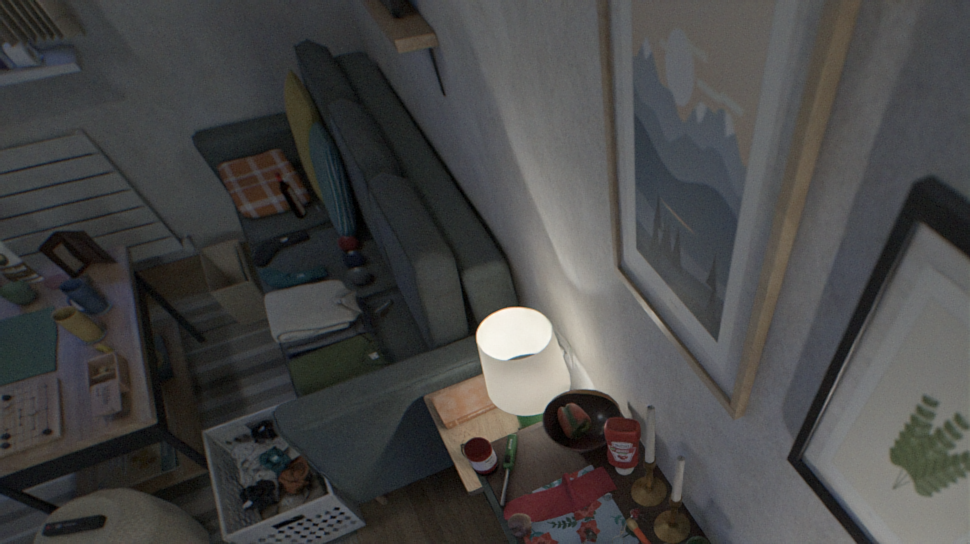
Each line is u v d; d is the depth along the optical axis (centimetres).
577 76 71.2
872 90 35.4
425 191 170.3
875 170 37.9
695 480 102.4
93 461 168.9
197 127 225.8
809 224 45.9
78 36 191.2
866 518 55.9
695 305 68.0
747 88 43.2
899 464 47.4
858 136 37.9
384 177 161.5
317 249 208.6
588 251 97.8
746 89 43.3
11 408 162.0
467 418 153.5
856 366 46.6
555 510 113.9
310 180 216.2
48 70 183.9
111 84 204.1
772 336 58.3
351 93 191.3
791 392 59.9
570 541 110.6
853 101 37.0
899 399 43.8
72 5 185.2
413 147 182.7
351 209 199.6
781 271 50.8
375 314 191.4
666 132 56.2
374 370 170.6
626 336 100.3
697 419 87.8
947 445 41.5
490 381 123.7
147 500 167.3
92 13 188.7
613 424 105.4
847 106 37.6
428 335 166.3
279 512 182.6
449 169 184.5
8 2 171.3
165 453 194.1
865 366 45.6
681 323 74.2
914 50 31.9
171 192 238.3
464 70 115.8
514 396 124.1
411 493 205.3
